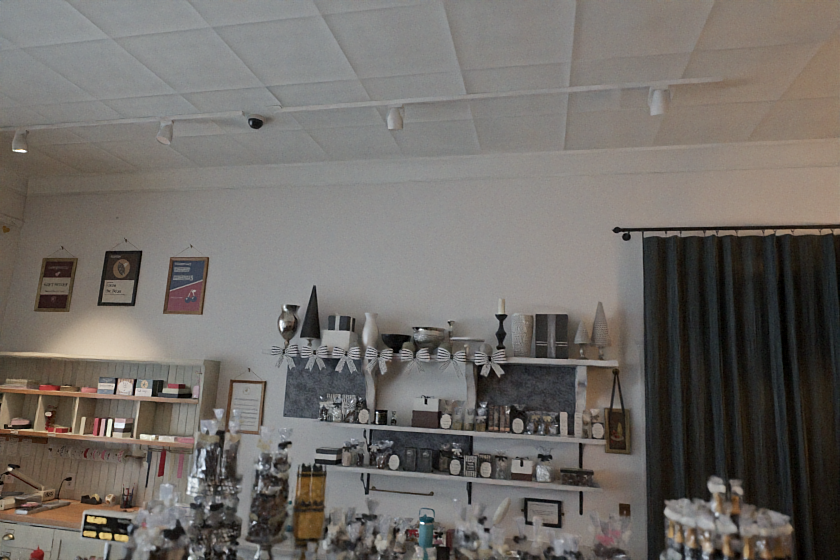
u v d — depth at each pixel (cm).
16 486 453.6
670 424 349.3
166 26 277.0
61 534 375.1
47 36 290.5
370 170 433.8
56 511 400.6
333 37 278.5
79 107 366.4
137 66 314.8
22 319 486.3
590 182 399.9
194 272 456.7
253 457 415.6
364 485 384.7
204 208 467.3
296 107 350.3
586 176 401.3
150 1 259.0
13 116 384.5
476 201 415.9
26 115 381.3
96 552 366.9
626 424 362.7
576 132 368.7
